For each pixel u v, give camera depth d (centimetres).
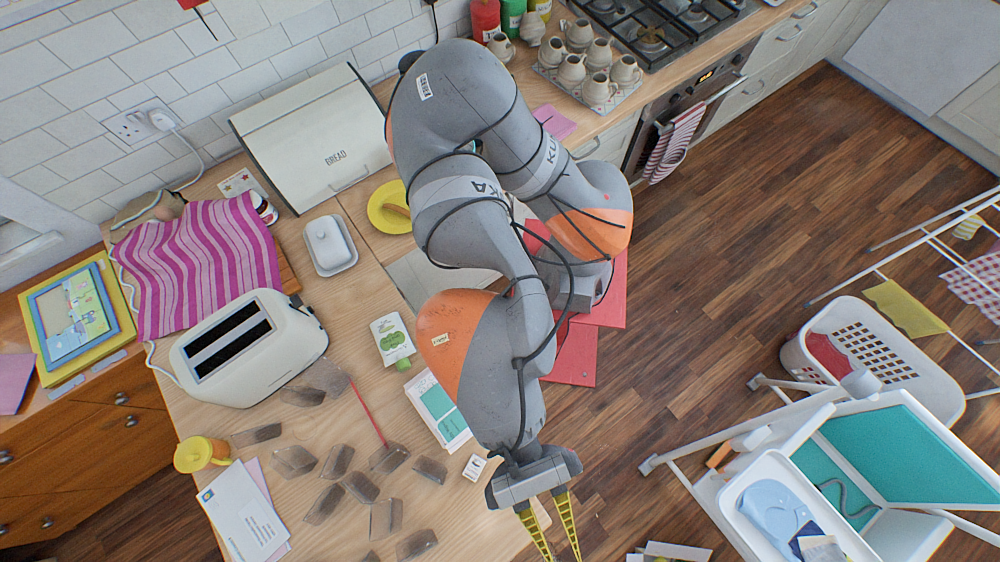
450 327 46.3
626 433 181.0
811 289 206.0
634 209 225.7
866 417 115.5
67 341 109.7
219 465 94.8
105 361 109.9
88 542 167.8
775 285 207.1
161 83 104.9
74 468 135.1
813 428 118.6
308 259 116.7
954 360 191.3
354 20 122.1
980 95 214.1
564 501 53.6
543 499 171.5
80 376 108.4
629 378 190.3
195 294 110.9
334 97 116.7
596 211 80.6
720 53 146.9
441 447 96.8
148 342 107.9
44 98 93.6
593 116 135.7
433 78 57.5
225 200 113.6
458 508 91.8
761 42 172.9
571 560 163.0
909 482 114.5
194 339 88.3
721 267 211.4
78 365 108.4
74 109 98.3
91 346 109.4
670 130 168.3
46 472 128.0
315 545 89.5
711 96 165.3
